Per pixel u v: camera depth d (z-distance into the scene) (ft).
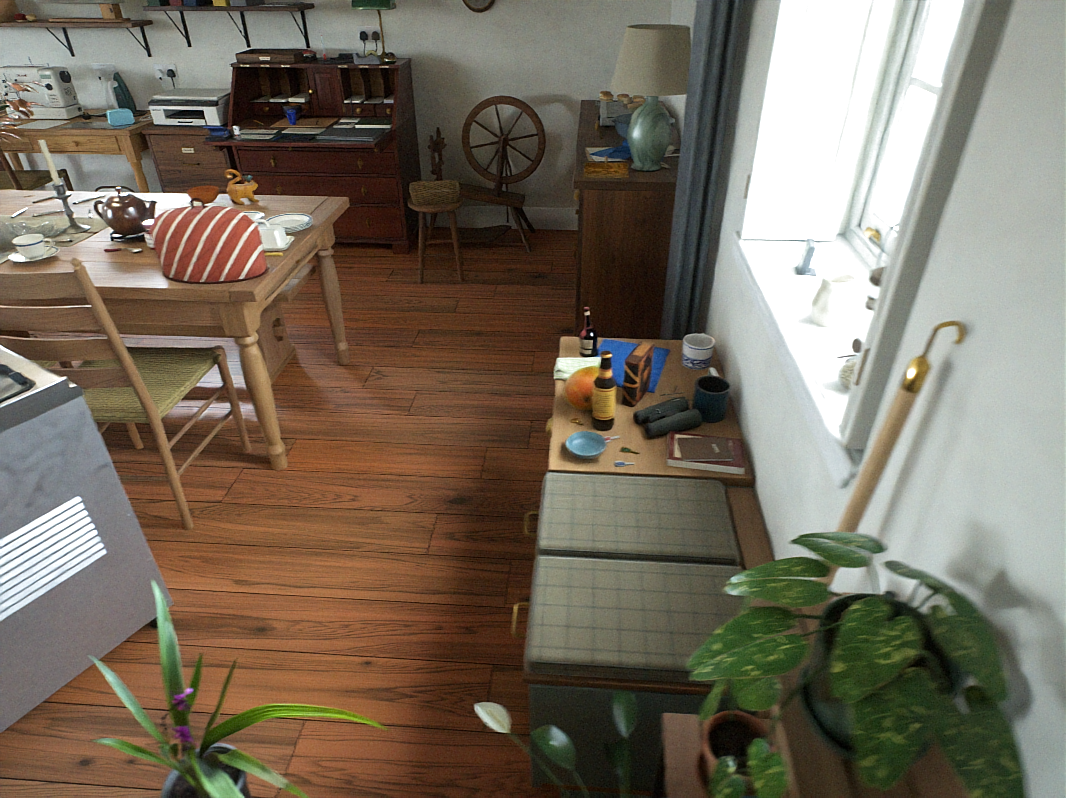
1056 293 2.139
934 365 2.860
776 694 2.199
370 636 6.373
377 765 5.365
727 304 7.005
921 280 3.129
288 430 9.106
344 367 10.475
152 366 7.625
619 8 13.178
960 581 2.608
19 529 5.079
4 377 5.296
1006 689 2.014
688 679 4.148
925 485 2.897
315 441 8.901
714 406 6.176
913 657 1.962
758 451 5.590
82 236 8.144
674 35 8.004
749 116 6.351
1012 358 2.345
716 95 6.700
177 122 13.433
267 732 5.593
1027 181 2.301
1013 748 1.956
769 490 5.230
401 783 5.249
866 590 3.439
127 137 13.278
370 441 8.898
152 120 13.867
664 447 5.977
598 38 13.484
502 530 7.531
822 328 4.875
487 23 13.481
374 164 13.384
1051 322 2.157
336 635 6.383
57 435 5.116
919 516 2.937
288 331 11.466
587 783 4.848
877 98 5.781
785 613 2.281
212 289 6.884
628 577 4.730
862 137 5.956
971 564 2.541
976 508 2.522
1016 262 2.343
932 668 2.313
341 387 9.997
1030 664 2.195
